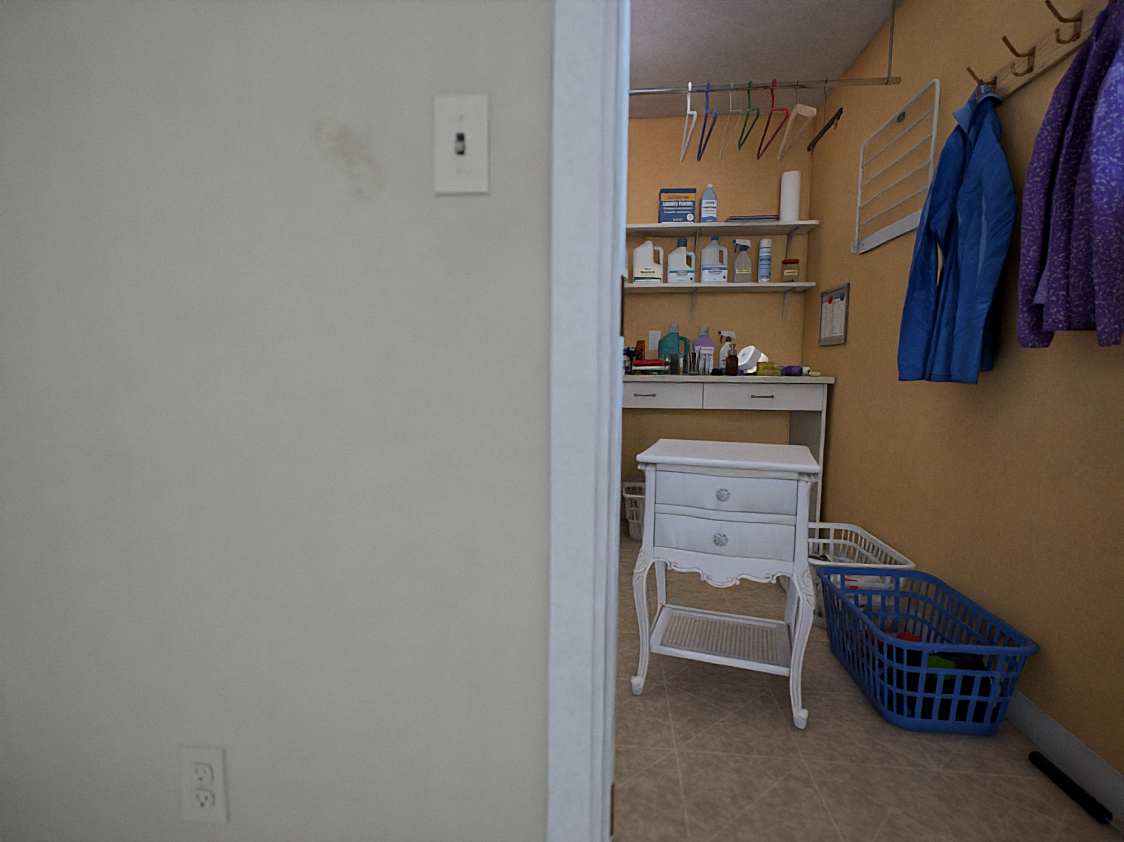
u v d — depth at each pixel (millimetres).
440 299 692
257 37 684
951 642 1720
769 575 1478
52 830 836
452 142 667
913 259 1727
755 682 1699
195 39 692
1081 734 1300
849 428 2612
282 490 741
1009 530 1548
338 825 783
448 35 659
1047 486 1416
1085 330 1245
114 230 729
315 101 684
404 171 681
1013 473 1537
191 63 696
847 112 2704
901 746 1415
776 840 1130
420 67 667
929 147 1984
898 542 2146
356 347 710
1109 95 1126
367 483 727
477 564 722
